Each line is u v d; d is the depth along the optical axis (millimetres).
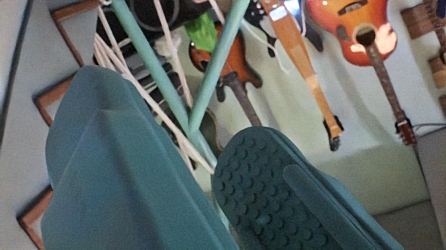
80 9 1184
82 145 70
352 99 2280
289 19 1959
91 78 86
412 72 2135
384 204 2490
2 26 952
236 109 2480
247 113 2315
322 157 2467
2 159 805
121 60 1418
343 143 2398
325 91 2301
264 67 2334
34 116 925
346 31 1937
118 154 62
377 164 2397
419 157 2087
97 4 1270
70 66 1096
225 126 2543
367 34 2026
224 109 2499
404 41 2082
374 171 2419
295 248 101
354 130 2349
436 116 2193
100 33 2055
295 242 101
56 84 1025
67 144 85
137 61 2036
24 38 978
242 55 2197
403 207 2460
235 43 2180
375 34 2009
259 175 118
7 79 915
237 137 129
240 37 2160
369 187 2469
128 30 1535
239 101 2298
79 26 1189
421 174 2351
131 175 59
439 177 1852
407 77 2152
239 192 121
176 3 1911
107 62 1338
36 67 983
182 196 60
